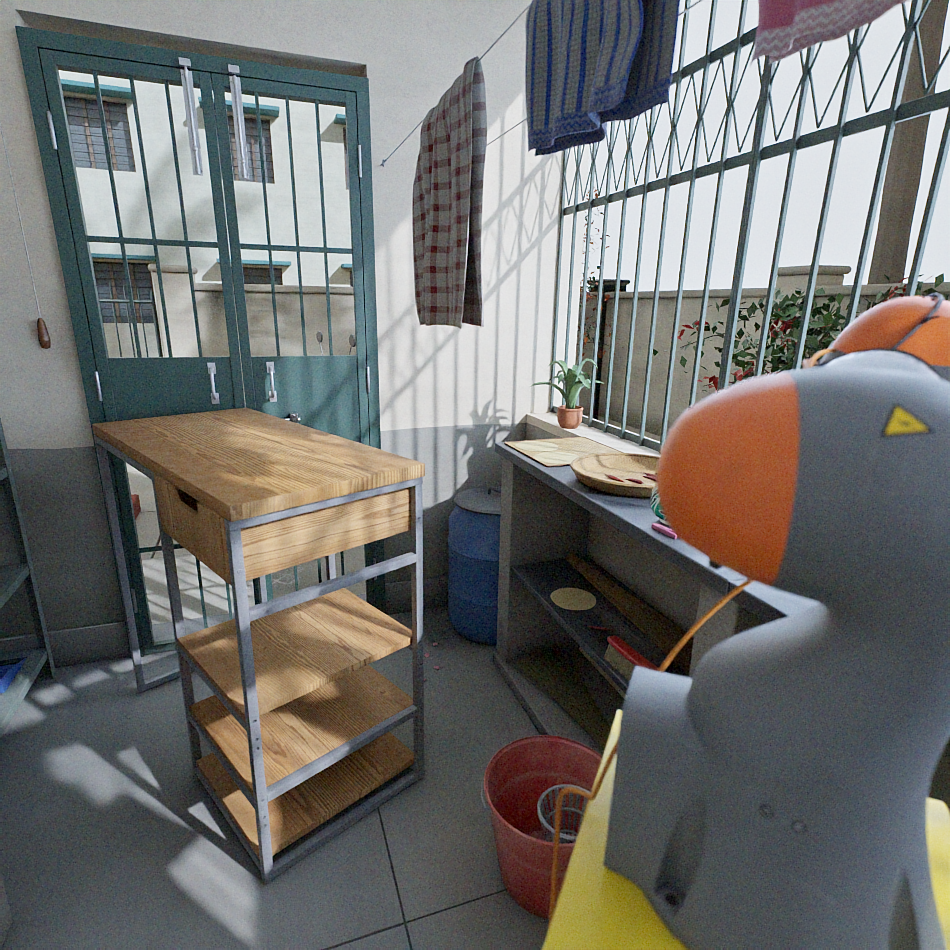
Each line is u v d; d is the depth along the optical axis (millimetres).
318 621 1732
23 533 2087
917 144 5336
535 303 2537
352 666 1532
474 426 2603
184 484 1341
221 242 2069
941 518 345
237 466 1440
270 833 1528
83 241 1944
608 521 1432
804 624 468
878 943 424
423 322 1672
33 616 2190
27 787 1752
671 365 1878
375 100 2131
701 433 425
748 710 446
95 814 1661
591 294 6900
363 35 2066
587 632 1724
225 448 1608
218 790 1658
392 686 1800
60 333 2020
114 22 1848
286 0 1970
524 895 1389
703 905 466
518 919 1391
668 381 1895
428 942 1340
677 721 504
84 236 1942
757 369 1554
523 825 1602
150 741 1930
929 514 346
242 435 1763
